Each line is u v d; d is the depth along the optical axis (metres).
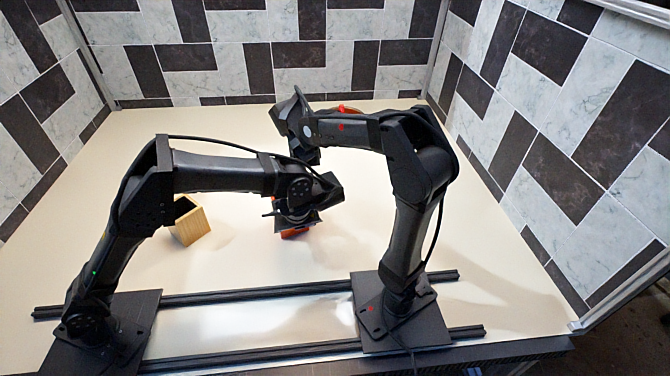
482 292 0.762
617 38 0.595
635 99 0.570
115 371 0.601
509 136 0.917
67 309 0.536
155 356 0.646
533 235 0.845
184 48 1.249
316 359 0.646
